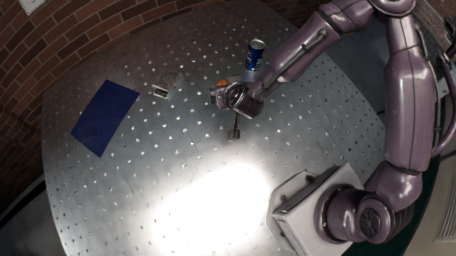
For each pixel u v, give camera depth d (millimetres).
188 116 576
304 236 287
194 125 564
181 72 646
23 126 709
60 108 587
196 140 546
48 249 914
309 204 312
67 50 684
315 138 555
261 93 280
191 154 529
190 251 421
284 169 515
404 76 112
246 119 575
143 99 600
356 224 203
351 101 620
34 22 398
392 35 114
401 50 110
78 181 477
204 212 466
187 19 788
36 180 1182
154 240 428
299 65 219
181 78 614
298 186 450
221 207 472
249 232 445
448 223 206
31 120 779
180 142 542
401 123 127
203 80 632
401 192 129
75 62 783
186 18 792
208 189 491
